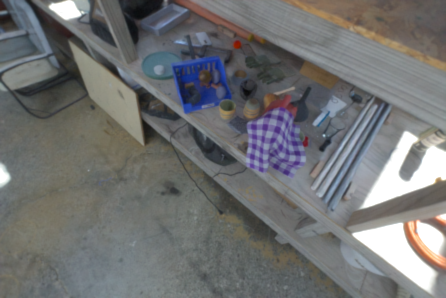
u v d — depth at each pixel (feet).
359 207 2.760
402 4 1.351
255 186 4.713
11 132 6.781
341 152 3.209
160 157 6.641
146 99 5.671
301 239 4.176
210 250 5.322
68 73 8.383
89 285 4.783
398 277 2.502
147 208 5.777
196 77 3.756
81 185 6.002
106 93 6.440
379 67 1.228
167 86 3.729
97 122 7.205
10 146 6.514
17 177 6.008
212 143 4.741
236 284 4.972
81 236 5.306
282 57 4.401
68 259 5.026
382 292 3.782
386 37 1.120
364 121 3.466
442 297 2.277
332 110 3.667
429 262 2.456
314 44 1.392
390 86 1.255
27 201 5.678
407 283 2.458
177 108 3.675
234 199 6.068
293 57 4.425
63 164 6.308
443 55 1.062
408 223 2.621
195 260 5.183
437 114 1.189
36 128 6.921
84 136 6.875
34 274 4.828
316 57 1.441
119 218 5.592
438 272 2.406
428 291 2.299
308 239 4.184
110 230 5.423
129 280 4.881
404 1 1.377
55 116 7.227
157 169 6.415
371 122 3.492
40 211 5.560
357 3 1.317
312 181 2.918
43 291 4.674
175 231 5.509
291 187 2.850
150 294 4.766
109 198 5.856
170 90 3.681
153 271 5.005
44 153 6.461
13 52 6.792
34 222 5.409
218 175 4.799
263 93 3.789
